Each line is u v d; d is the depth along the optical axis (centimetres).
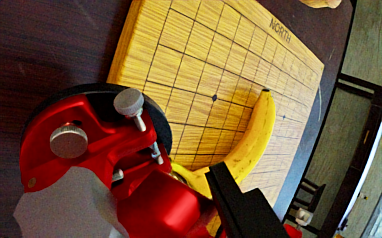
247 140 34.9
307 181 252.2
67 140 12.8
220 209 8.2
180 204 10.0
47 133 13.7
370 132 200.5
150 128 14.8
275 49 36.4
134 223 9.2
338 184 270.6
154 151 16.0
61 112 13.1
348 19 61.7
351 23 270.5
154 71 24.0
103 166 13.9
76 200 5.9
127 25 21.8
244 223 7.0
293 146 52.4
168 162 17.1
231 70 31.2
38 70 18.7
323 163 284.8
